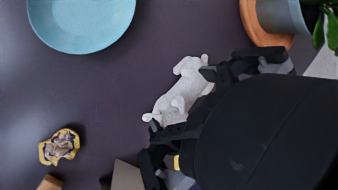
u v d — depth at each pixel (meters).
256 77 0.057
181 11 0.192
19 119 0.150
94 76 0.174
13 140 0.151
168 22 0.189
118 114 0.193
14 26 0.128
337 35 0.116
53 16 0.139
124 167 0.202
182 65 0.195
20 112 0.149
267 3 0.195
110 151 0.200
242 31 0.232
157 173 0.094
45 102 0.159
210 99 0.114
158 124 0.164
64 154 0.163
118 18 0.161
